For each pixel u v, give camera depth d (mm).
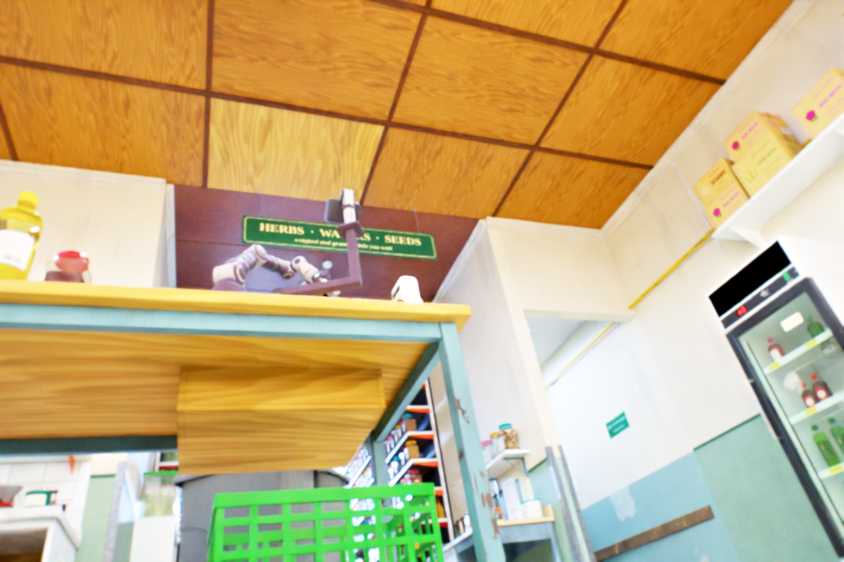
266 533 1261
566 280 5029
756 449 3871
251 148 4109
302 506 2121
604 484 5310
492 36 3660
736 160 3860
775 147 3571
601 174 4889
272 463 1621
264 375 1364
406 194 4735
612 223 5399
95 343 1188
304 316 1218
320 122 4012
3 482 2849
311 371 1408
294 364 1389
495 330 4819
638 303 5039
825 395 2968
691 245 4517
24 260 1134
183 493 2189
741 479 3964
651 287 4821
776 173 3549
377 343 1364
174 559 4257
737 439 4014
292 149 4171
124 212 3995
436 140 4305
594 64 3951
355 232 1510
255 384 1343
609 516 5217
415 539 1069
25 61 3331
